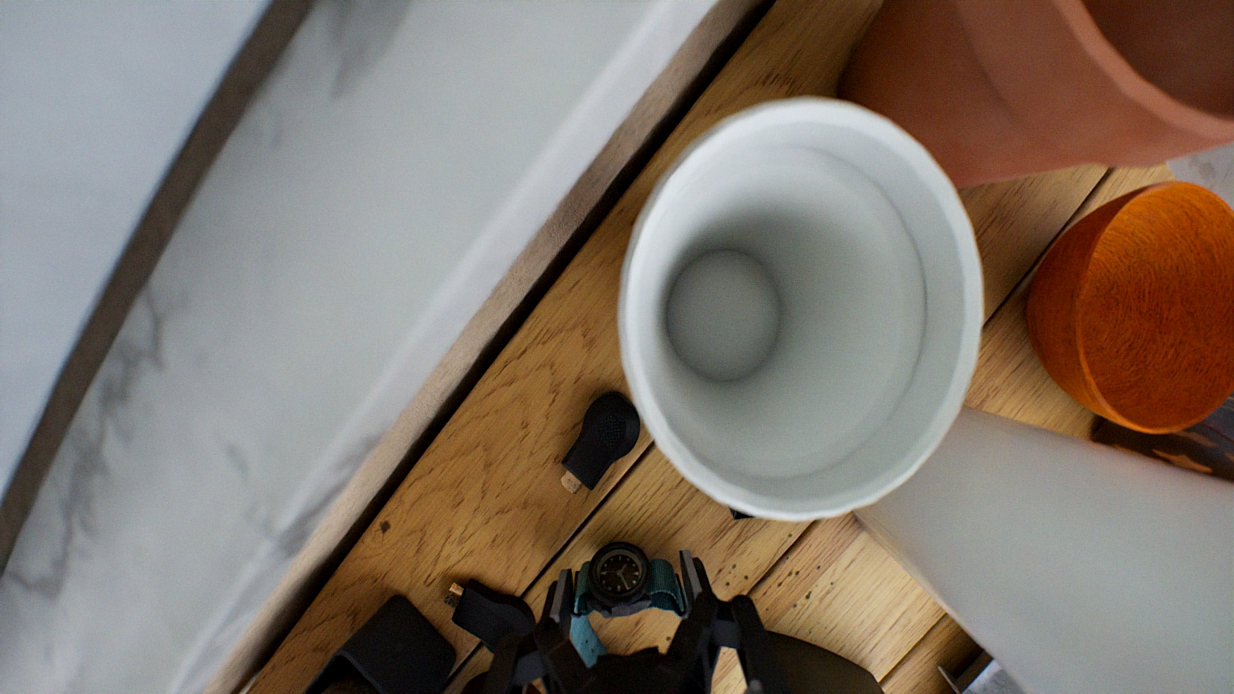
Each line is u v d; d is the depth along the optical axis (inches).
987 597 4.77
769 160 4.67
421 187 2.87
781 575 8.71
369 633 7.89
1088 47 3.12
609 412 8.14
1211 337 6.32
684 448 4.21
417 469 8.98
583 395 8.64
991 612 4.71
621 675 5.51
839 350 5.94
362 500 8.85
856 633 8.73
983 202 7.87
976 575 4.96
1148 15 4.76
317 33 2.83
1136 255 7.02
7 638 3.46
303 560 8.05
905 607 8.62
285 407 3.07
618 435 8.17
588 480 8.28
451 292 2.99
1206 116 3.04
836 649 8.78
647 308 4.92
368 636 7.83
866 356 5.33
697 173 4.33
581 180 6.94
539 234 7.03
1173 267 6.70
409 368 3.25
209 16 2.42
